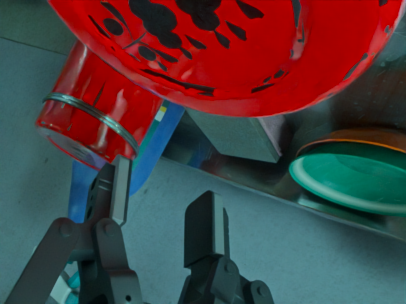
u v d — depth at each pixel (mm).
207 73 102
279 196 387
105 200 152
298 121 328
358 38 67
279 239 410
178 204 468
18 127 614
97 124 265
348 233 382
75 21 110
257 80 94
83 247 140
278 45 79
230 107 111
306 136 345
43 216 564
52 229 131
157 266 469
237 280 159
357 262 376
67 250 131
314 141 294
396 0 59
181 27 90
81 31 113
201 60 98
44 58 609
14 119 621
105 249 137
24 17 643
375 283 367
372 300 366
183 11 84
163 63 109
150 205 485
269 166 396
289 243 405
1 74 650
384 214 331
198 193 459
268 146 335
